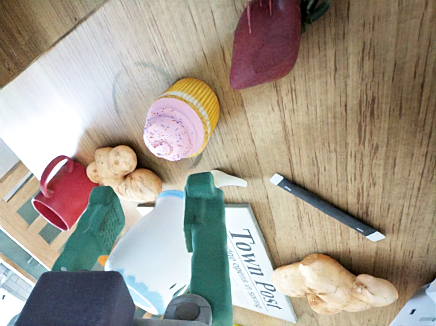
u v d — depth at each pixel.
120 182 0.387
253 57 0.163
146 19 0.219
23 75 0.368
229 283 0.116
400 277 0.281
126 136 0.348
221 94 0.234
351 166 0.220
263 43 0.156
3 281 2.586
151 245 0.240
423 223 0.224
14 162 1.982
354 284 0.290
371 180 0.220
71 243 0.164
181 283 0.245
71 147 0.448
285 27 0.149
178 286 0.244
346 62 0.172
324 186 0.248
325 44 0.171
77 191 0.468
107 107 0.325
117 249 0.257
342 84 0.182
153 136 0.241
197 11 0.195
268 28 0.151
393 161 0.201
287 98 0.207
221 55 0.209
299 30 0.152
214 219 0.144
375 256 0.278
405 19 0.145
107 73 0.285
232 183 0.297
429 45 0.147
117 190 0.396
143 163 0.373
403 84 0.165
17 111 0.455
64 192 0.458
